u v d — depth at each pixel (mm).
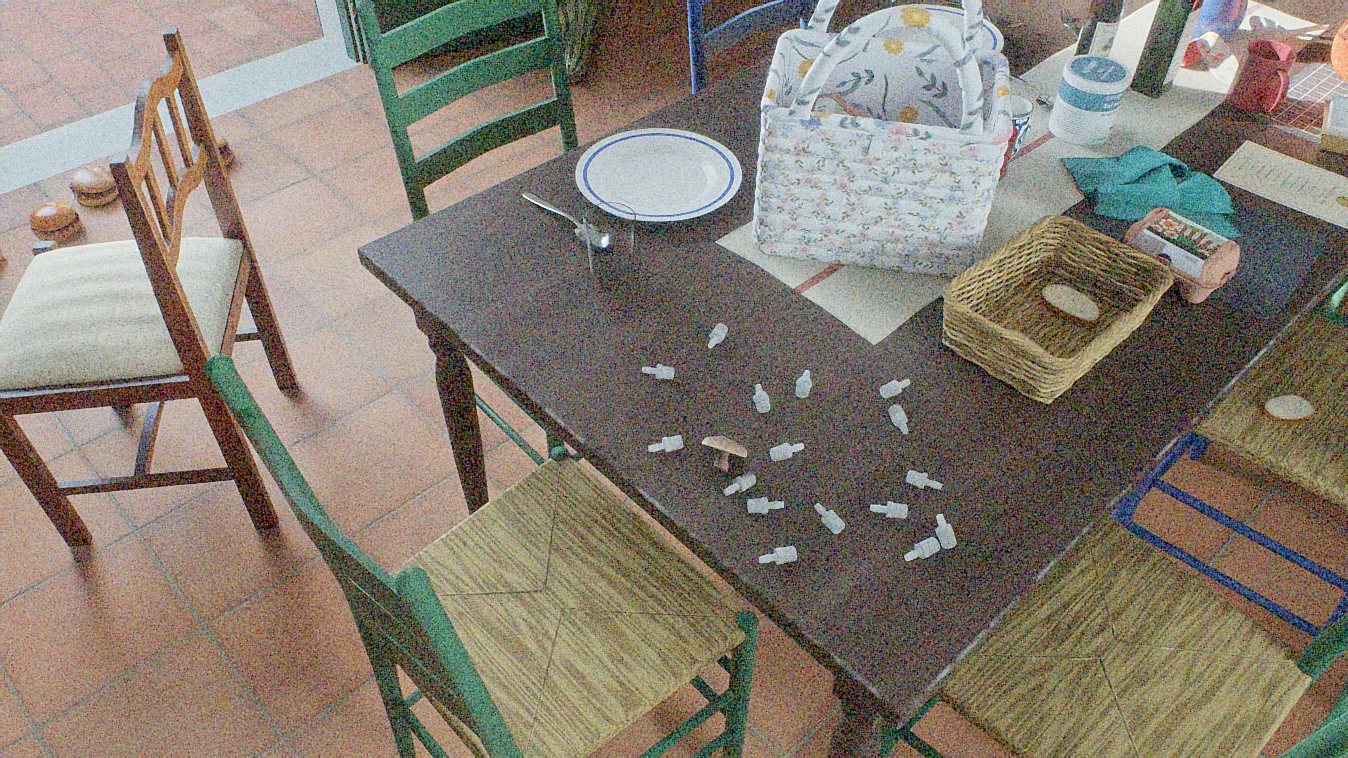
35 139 3070
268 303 2177
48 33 3543
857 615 1075
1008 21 2057
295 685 1831
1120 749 1295
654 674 1357
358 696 1818
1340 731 934
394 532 2072
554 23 1918
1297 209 1611
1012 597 1094
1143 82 1841
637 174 1640
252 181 2935
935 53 1481
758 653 1892
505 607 1426
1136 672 1372
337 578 1128
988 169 1341
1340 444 1670
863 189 1394
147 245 1576
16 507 2100
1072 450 1244
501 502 1556
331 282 2624
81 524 2006
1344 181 1668
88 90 3277
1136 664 1380
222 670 1849
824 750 1762
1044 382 1263
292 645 1887
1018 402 1301
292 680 1837
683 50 3536
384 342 2468
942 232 1419
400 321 2523
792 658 1886
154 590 1965
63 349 1763
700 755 1597
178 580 1982
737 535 1146
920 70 1504
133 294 1836
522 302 1421
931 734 1786
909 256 1456
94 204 2824
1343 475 1623
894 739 1534
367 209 2849
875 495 1190
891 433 1259
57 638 1889
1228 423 1699
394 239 1517
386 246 1505
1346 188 1654
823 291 1448
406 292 1437
